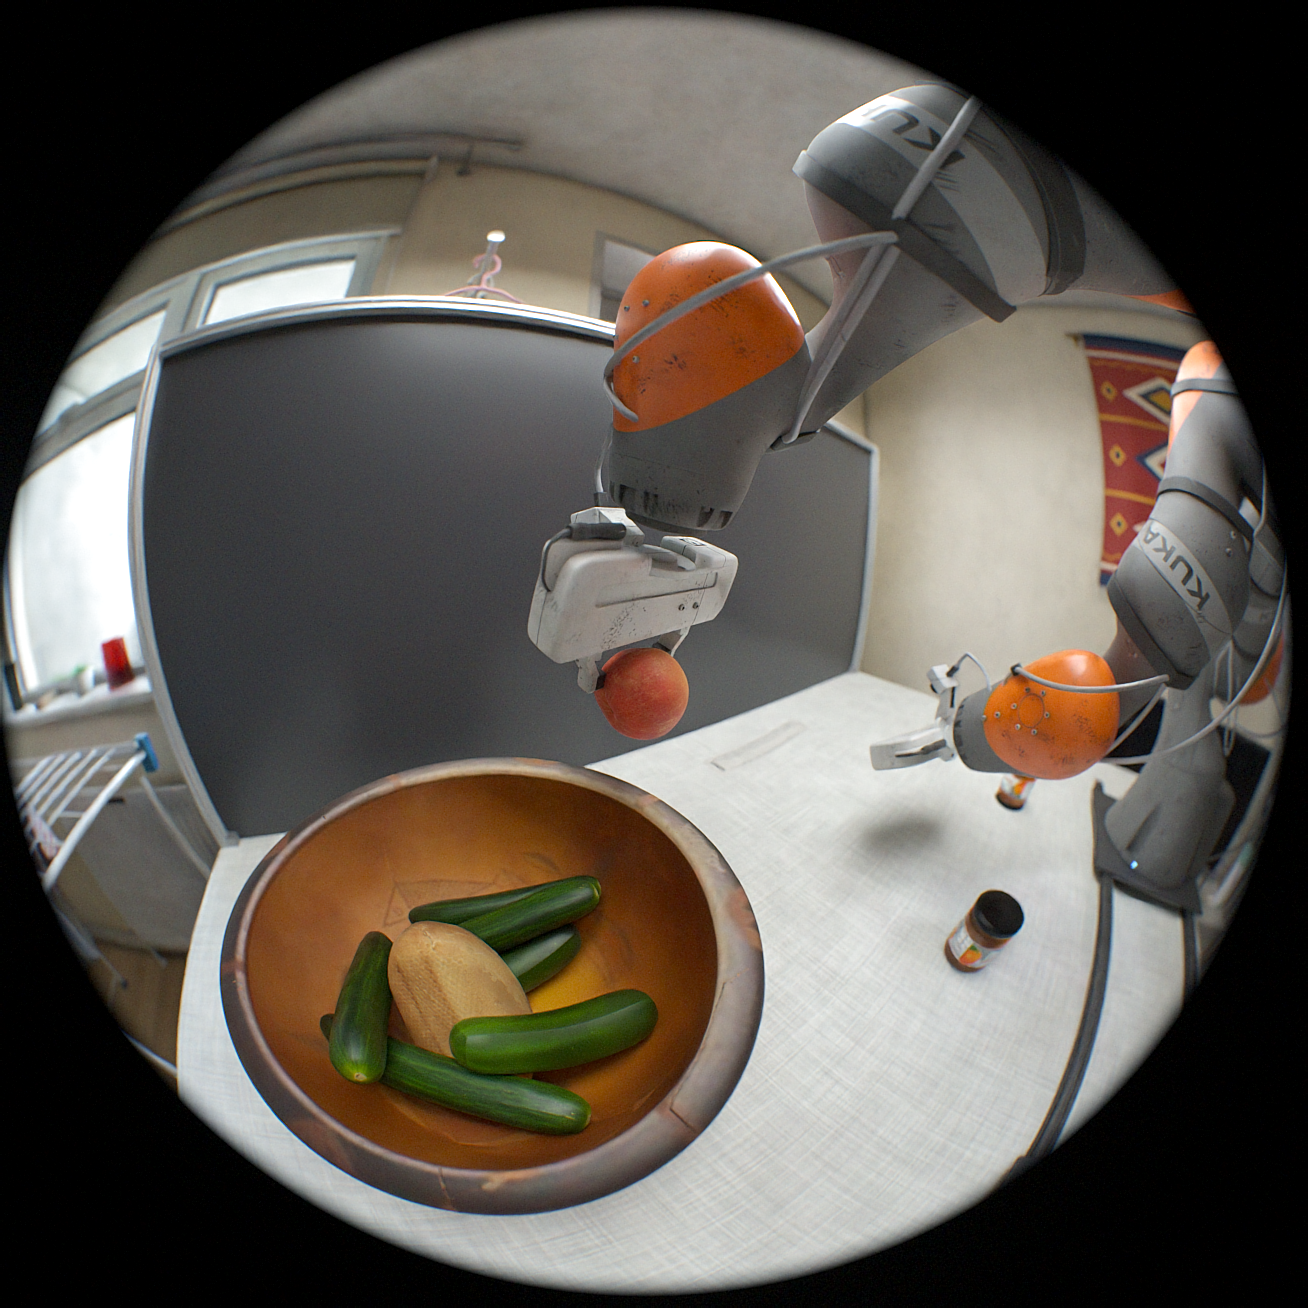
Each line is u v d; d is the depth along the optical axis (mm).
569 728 607
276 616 324
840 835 460
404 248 400
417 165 252
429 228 401
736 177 457
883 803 515
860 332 159
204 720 272
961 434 976
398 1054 107
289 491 297
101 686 262
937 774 568
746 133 281
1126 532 496
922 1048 147
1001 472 884
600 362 467
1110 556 574
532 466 466
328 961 171
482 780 357
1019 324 568
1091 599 672
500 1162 55
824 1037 193
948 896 313
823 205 81
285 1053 58
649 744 714
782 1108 134
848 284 127
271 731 340
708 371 172
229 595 277
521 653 530
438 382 361
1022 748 236
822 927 319
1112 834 241
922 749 344
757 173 426
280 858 183
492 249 362
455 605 461
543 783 362
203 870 310
